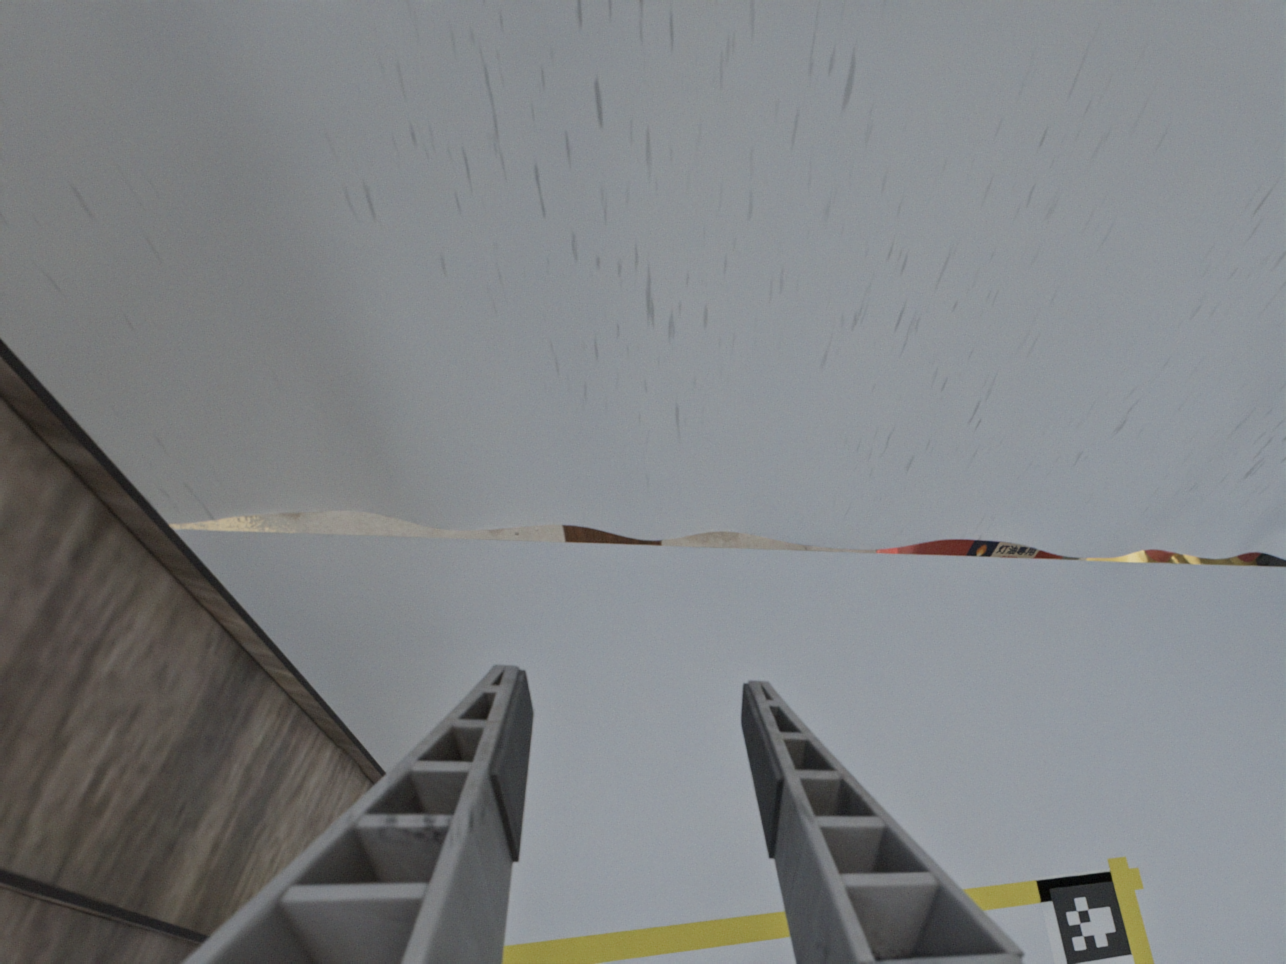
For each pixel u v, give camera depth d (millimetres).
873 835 88
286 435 328
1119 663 511
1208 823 505
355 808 72
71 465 151
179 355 286
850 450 386
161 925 197
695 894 388
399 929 66
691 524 423
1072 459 436
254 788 235
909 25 229
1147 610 529
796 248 290
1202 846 499
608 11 213
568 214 263
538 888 365
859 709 441
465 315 291
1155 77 258
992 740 465
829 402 357
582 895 371
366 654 363
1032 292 325
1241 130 281
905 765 443
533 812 372
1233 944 490
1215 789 513
